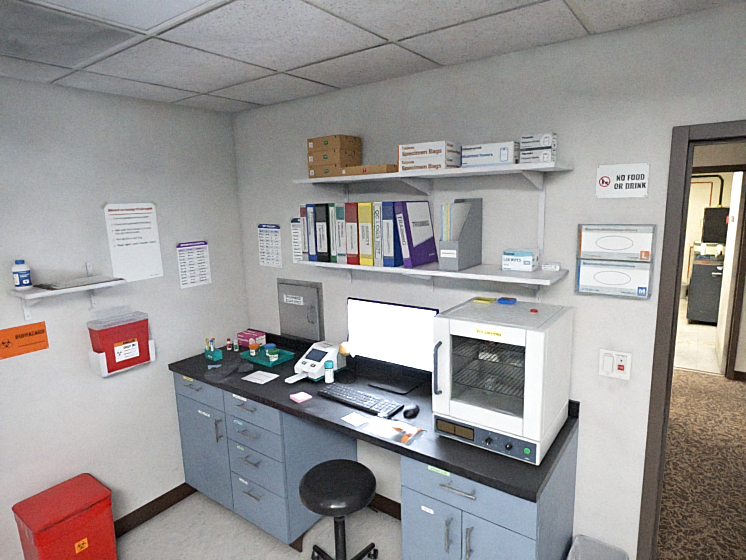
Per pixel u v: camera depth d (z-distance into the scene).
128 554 2.440
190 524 2.655
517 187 1.949
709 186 7.566
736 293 4.334
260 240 2.995
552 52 1.785
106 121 2.353
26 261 2.122
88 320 2.360
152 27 1.498
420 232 2.089
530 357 1.522
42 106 2.124
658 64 1.591
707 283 6.130
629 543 1.908
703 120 1.543
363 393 2.180
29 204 2.113
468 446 1.733
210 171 2.869
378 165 2.054
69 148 2.227
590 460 1.949
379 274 2.461
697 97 1.542
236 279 3.097
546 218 1.898
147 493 2.700
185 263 2.778
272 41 1.654
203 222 2.857
